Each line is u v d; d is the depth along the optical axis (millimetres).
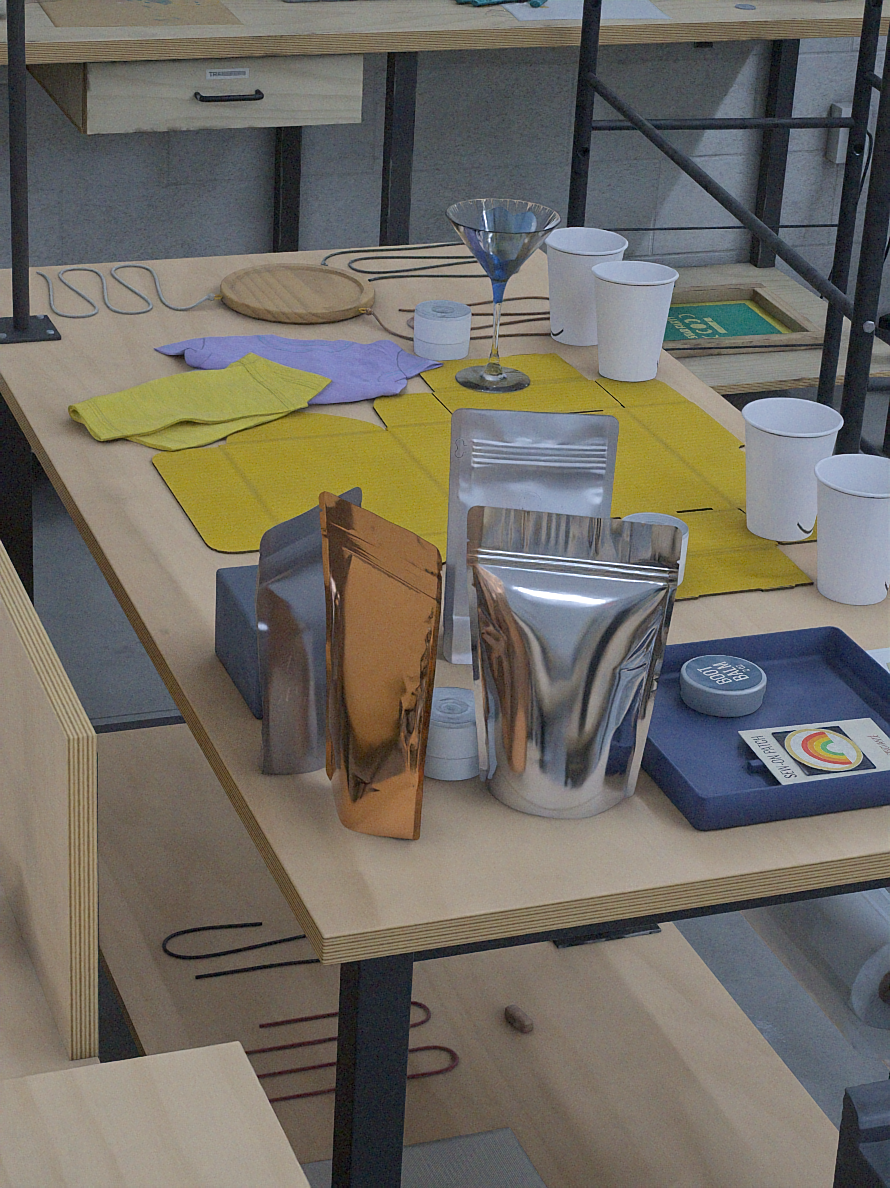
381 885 1729
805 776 1875
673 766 1840
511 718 1815
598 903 1736
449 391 2584
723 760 1908
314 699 1844
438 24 4142
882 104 2950
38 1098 1431
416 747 1746
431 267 2952
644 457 2449
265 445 2426
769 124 4213
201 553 2203
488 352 2704
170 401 2498
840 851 1802
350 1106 1793
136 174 4772
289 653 1823
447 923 1699
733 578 2206
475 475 1995
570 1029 2559
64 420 2466
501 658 1808
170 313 2764
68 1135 1402
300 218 4922
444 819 1813
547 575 1787
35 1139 1397
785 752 1907
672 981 2647
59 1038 1551
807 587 2204
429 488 2352
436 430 2484
